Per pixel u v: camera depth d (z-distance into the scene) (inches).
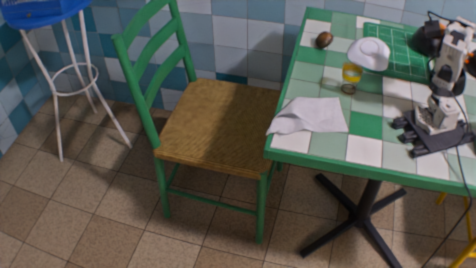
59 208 64.64
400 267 53.60
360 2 52.82
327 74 41.27
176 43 68.42
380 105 37.60
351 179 67.16
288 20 58.82
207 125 53.10
